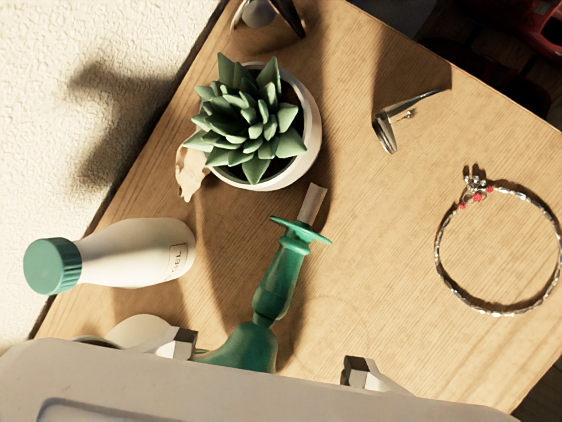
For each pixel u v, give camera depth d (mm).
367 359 216
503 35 736
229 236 350
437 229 300
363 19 315
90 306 394
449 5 763
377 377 199
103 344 304
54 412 126
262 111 249
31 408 121
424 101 254
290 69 333
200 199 358
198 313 359
